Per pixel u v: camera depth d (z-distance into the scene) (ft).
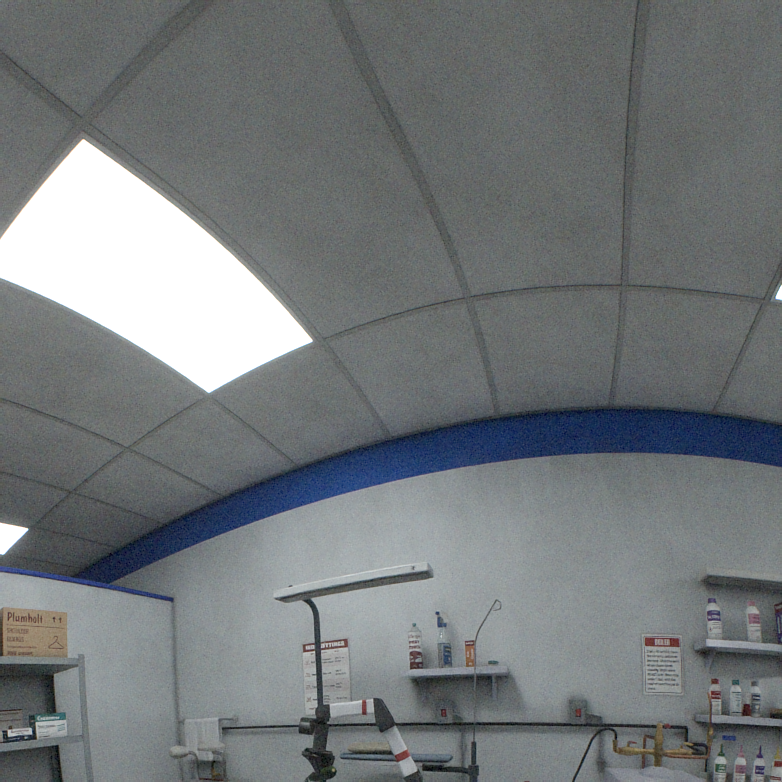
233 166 1.009
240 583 8.095
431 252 2.048
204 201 1.385
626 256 1.219
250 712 8.429
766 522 3.054
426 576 4.751
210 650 8.755
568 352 3.117
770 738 3.705
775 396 1.796
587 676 5.196
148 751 8.837
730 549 3.571
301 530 7.200
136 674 8.420
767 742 3.743
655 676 4.635
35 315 2.302
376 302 2.931
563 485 4.777
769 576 3.033
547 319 2.651
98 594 7.369
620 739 5.063
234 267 2.336
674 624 4.351
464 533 5.749
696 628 4.169
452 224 1.601
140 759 8.647
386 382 4.473
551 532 5.057
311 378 4.424
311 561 7.206
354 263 2.335
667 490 3.911
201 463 6.534
